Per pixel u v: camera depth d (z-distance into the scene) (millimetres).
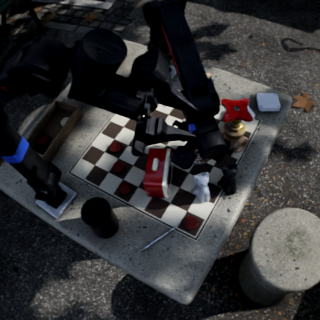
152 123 485
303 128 1833
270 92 1046
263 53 2162
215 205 880
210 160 947
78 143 1029
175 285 789
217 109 701
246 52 2180
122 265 832
